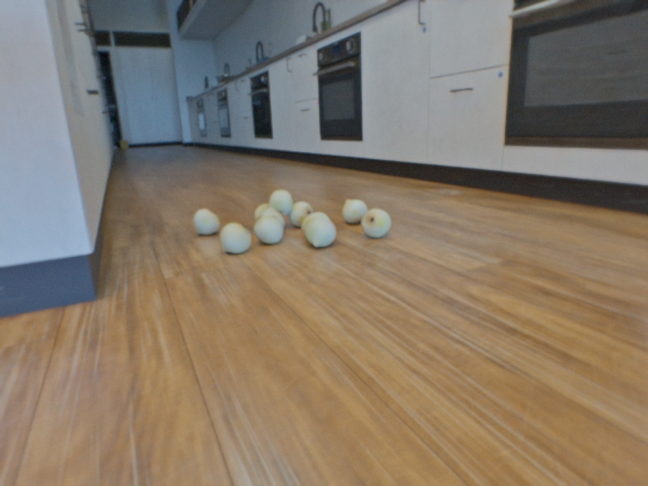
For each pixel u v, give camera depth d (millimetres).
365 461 393
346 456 401
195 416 467
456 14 1760
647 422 423
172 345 625
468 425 433
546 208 1426
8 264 708
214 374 546
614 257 914
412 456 397
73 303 792
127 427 453
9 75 652
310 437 427
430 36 1920
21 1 638
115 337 657
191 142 8593
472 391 487
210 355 593
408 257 979
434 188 1949
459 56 1781
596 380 495
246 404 483
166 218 1551
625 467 371
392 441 417
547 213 1353
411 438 419
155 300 796
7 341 659
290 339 627
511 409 454
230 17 6704
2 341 659
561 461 381
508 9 1533
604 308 677
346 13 3736
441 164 2013
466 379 511
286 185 2273
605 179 1312
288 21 4901
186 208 1733
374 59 2347
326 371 541
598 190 1395
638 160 1218
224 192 2125
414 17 1998
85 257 783
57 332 682
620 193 1333
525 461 384
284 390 506
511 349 572
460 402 469
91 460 409
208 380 533
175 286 864
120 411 480
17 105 665
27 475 393
